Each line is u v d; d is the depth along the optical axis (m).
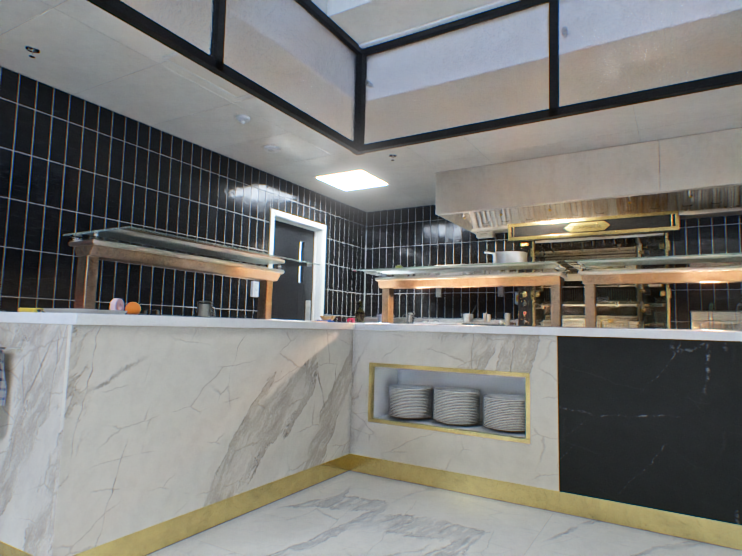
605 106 2.565
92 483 1.781
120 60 3.066
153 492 1.983
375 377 3.162
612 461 2.422
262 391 2.509
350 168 5.002
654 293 4.772
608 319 4.832
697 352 2.292
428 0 2.878
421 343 2.978
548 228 5.016
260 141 4.334
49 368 1.776
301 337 2.780
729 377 2.226
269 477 2.538
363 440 3.115
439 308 6.214
